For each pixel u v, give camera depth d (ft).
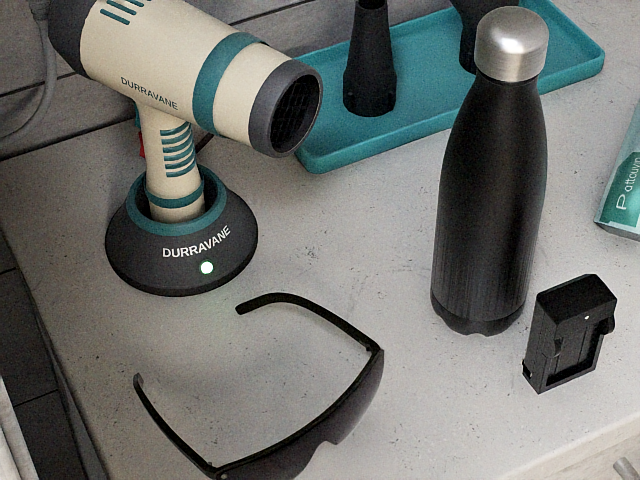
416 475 2.530
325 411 2.430
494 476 2.526
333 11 3.488
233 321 2.829
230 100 2.354
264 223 3.052
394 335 2.793
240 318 2.835
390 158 3.214
